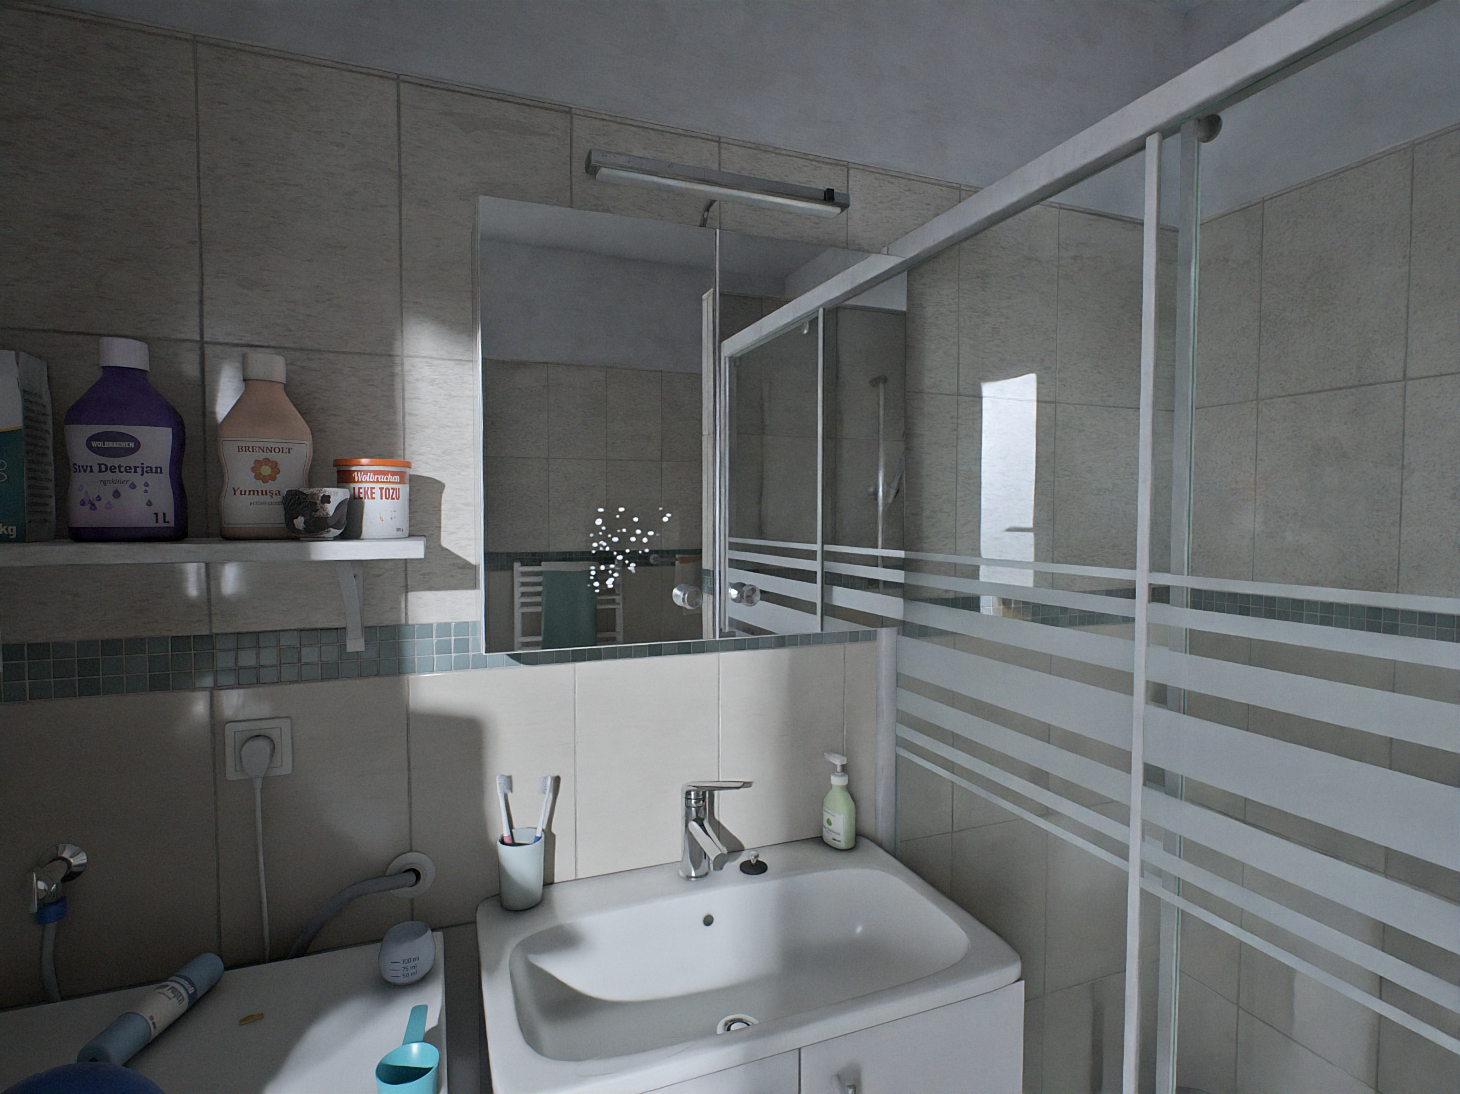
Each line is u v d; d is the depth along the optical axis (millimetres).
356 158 1082
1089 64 1583
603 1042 1045
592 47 1205
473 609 1165
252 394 939
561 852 1230
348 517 984
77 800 991
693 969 1177
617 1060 826
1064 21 1554
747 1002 1135
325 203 1069
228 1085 793
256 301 1043
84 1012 908
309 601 1082
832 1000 1139
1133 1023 920
